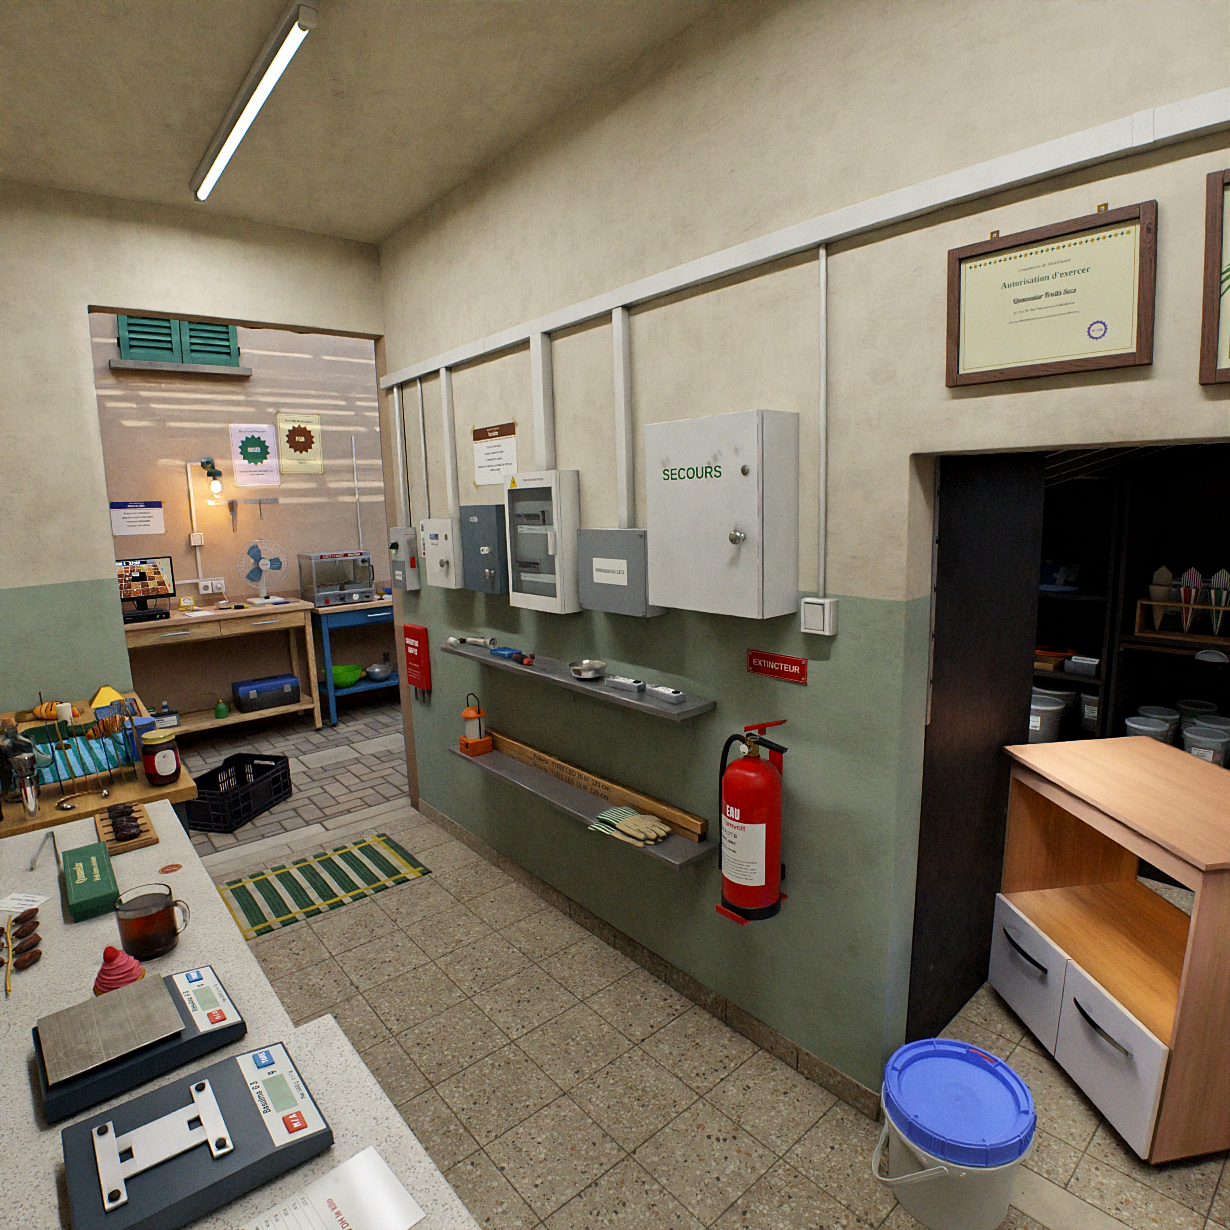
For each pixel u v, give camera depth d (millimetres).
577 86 1949
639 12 1635
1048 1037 1800
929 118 1299
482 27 1669
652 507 1796
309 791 3845
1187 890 2587
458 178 2503
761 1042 1943
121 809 1500
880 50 1348
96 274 2453
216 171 2194
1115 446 1251
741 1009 1992
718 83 1650
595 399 2140
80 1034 807
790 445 1600
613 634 2217
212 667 4826
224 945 1072
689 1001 2147
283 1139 644
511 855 2898
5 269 2276
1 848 1386
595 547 2092
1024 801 2000
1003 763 2041
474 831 3124
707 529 1667
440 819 3366
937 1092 1482
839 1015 1735
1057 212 1164
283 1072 733
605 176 1983
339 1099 734
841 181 1454
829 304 1516
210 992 917
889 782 1556
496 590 2558
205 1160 617
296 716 5241
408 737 3548
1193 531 2956
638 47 1774
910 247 1366
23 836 1441
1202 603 2491
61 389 2426
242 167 2316
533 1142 1660
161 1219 566
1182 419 1075
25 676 2442
